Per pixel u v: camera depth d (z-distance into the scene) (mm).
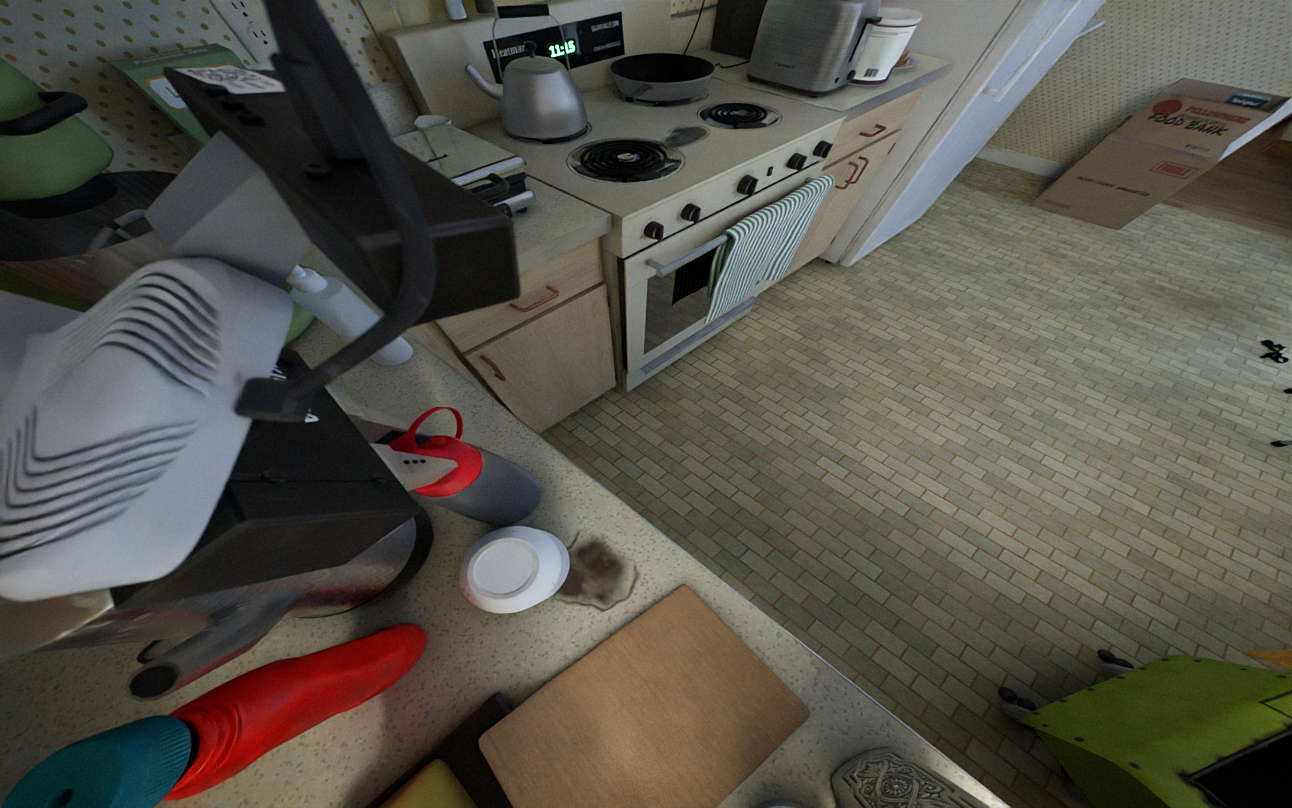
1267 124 1839
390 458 179
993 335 1694
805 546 1202
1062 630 1077
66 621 156
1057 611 1103
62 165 328
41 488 71
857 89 1026
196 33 619
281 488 115
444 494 259
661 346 1309
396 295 75
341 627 343
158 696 159
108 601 161
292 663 220
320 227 76
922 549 1197
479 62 831
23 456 72
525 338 847
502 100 810
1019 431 1427
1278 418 1456
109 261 364
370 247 65
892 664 1034
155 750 157
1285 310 1777
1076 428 1434
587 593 357
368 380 494
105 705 313
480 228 74
